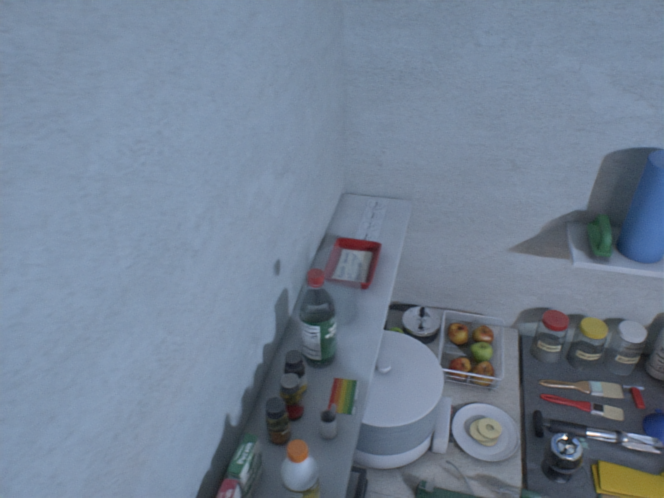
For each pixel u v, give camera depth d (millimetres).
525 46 1394
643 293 1750
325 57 1327
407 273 1935
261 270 1063
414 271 1921
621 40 1334
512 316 1937
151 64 603
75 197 509
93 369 571
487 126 1544
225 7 763
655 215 1404
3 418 457
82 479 577
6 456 466
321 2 1231
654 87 1379
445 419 1574
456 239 1798
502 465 1536
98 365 579
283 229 1171
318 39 1246
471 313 1975
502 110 1506
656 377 1797
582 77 1406
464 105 1524
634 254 1490
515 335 1915
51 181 476
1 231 430
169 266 702
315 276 1058
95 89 517
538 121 1501
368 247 1496
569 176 1574
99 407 590
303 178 1274
